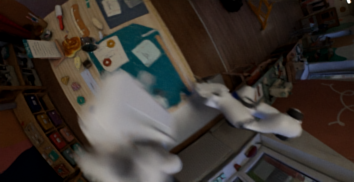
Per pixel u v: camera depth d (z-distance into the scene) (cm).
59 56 43.0
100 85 9.8
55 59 43.6
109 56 56.0
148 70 64.1
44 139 73.3
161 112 19.3
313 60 150.9
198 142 164.2
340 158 30.9
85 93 53.8
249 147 113.5
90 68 53.3
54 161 77.2
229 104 37.2
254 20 207.8
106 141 8.7
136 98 12.4
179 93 71.7
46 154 73.8
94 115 8.0
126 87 10.8
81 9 45.3
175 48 67.6
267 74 126.9
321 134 58.5
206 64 176.2
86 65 49.9
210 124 191.7
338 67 93.0
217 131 175.9
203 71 175.7
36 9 57.6
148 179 9.8
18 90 62.2
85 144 129.7
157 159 12.0
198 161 128.3
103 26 52.2
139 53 61.1
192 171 118.4
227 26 182.9
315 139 60.8
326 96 78.7
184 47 161.3
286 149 83.2
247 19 199.5
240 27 193.8
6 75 45.8
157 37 62.8
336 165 31.1
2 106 38.7
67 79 48.1
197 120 91.8
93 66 53.7
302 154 64.2
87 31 49.2
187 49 163.2
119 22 54.7
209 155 128.3
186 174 118.4
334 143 42.4
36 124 69.1
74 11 43.9
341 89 63.1
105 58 54.7
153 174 10.6
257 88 120.6
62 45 42.9
